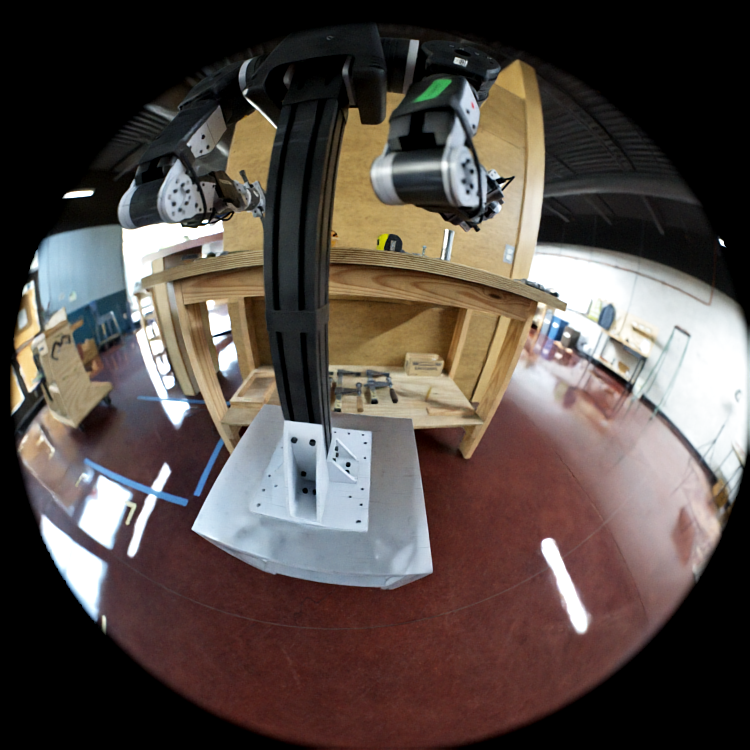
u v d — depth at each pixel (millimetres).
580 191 1424
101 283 1374
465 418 929
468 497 854
